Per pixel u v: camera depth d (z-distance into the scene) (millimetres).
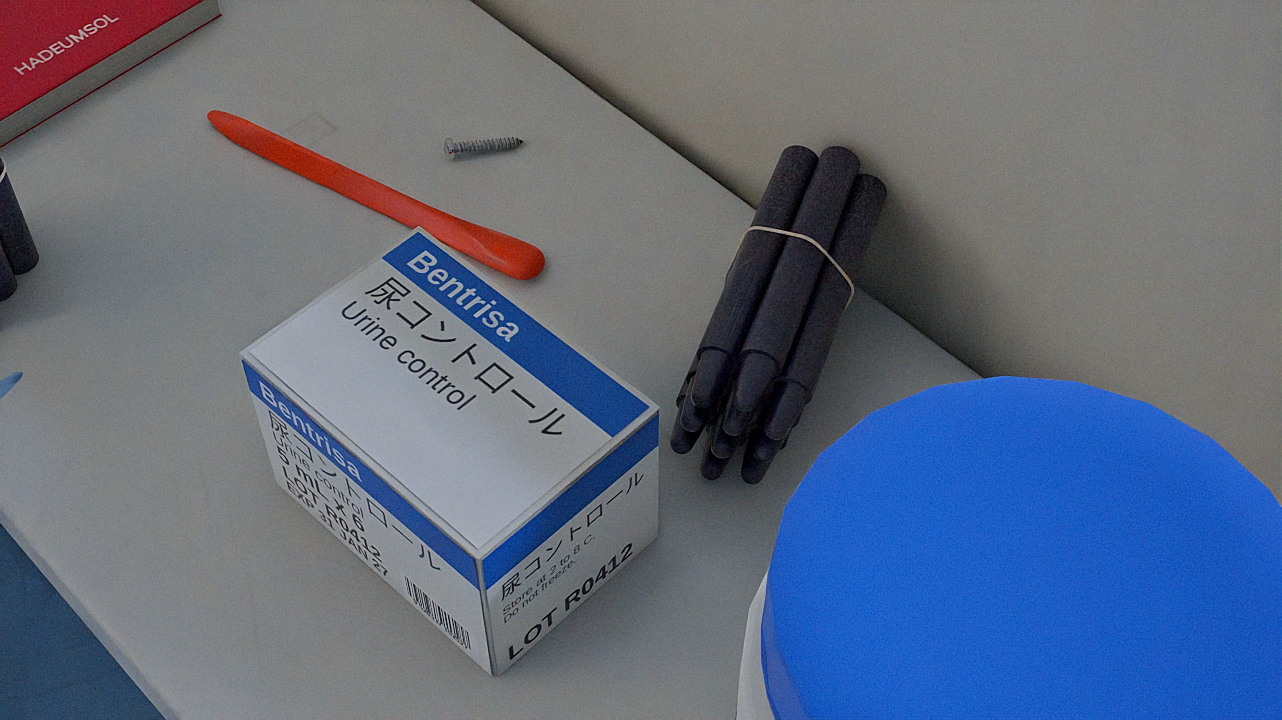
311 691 481
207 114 618
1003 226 513
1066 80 460
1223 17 410
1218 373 478
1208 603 306
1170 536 315
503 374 473
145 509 519
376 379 472
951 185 521
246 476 526
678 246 583
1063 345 522
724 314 504
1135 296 486
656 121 626
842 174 532
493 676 484
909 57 503
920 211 539
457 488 449
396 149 613
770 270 516
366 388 470
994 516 318
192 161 610
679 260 579
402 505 453
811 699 295
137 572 505
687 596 499
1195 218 453
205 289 573
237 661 487
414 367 474
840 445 327
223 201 597
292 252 583
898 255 560
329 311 487
